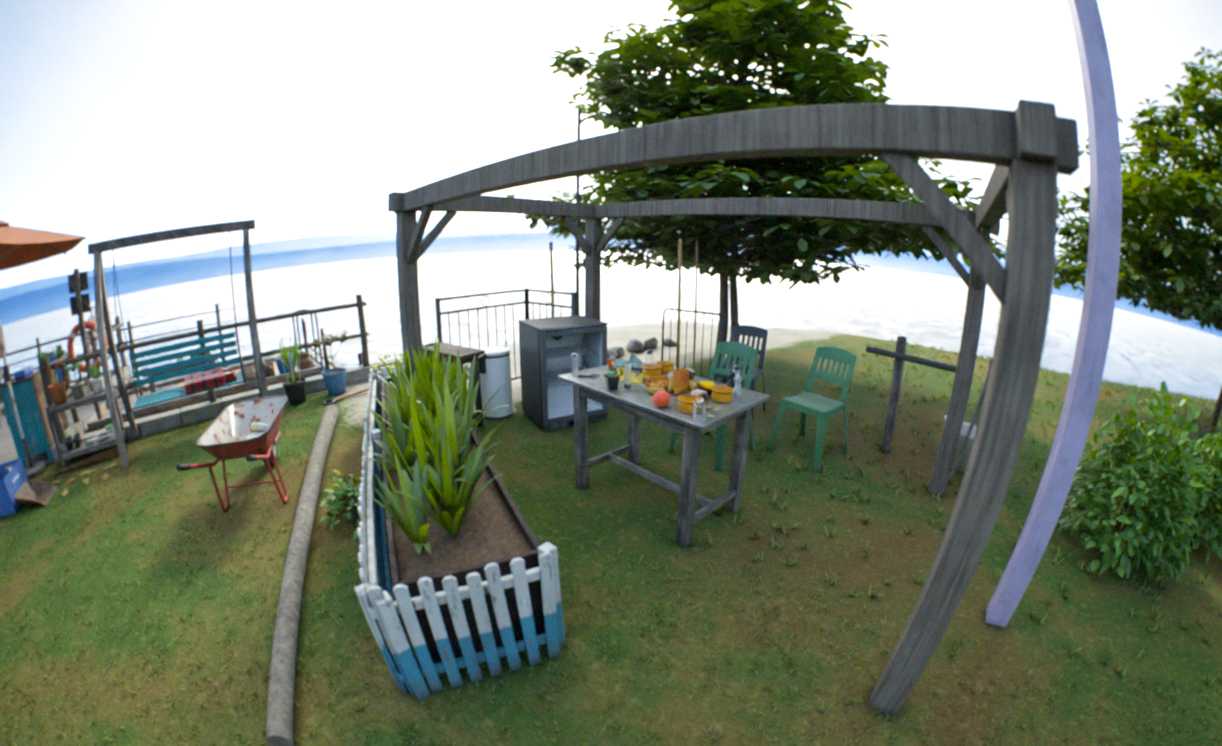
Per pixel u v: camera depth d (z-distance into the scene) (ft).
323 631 4.557
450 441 5.661
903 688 3.546
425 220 8.062
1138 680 2.509
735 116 3.726
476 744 3.492
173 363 9.176
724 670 4.667
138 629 3.174
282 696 3.155
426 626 4.192
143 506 5.837
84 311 8.080
